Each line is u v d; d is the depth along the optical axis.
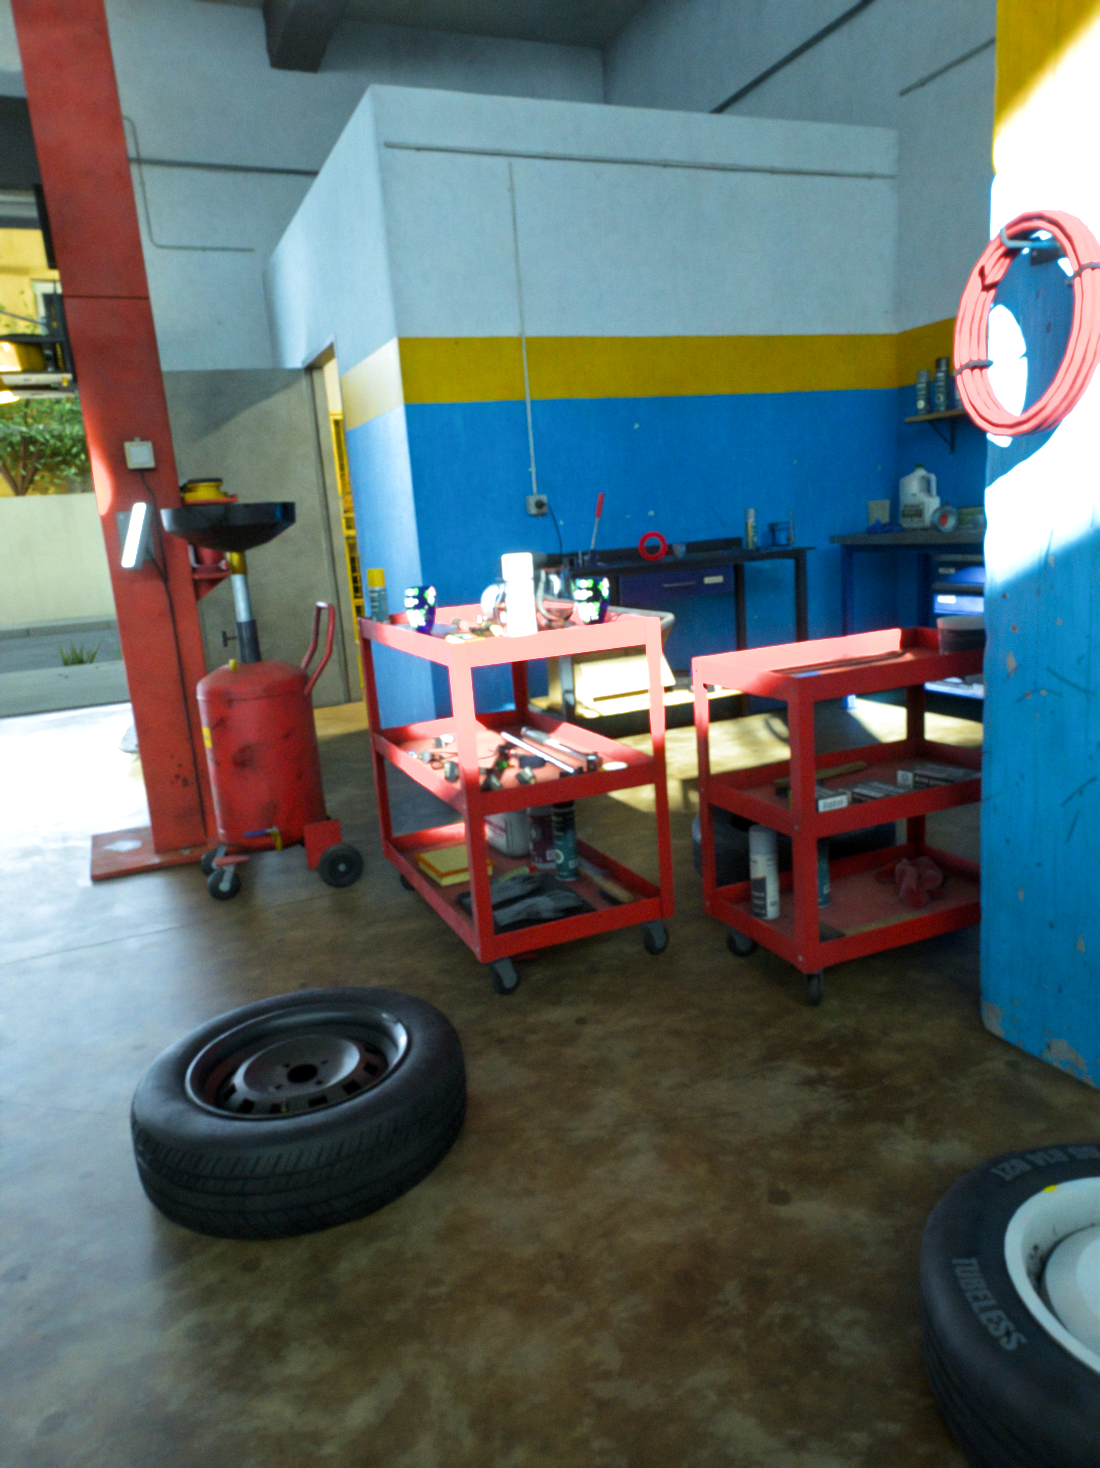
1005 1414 1.082
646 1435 1.244
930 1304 1.219
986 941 2.059
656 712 2.385
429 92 4.241
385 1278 1.530
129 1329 1.475
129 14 6.452
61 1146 1.936
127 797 4.572
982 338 1.788
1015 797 1.934
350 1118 1.638
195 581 3.578
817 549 5.359
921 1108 1.846
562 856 2.763
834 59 5.482
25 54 3.136
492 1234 1.605
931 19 4.874
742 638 5.169
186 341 6.855
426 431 4.453
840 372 5.242
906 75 5.054
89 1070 2.207
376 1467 1.231
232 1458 1.259
